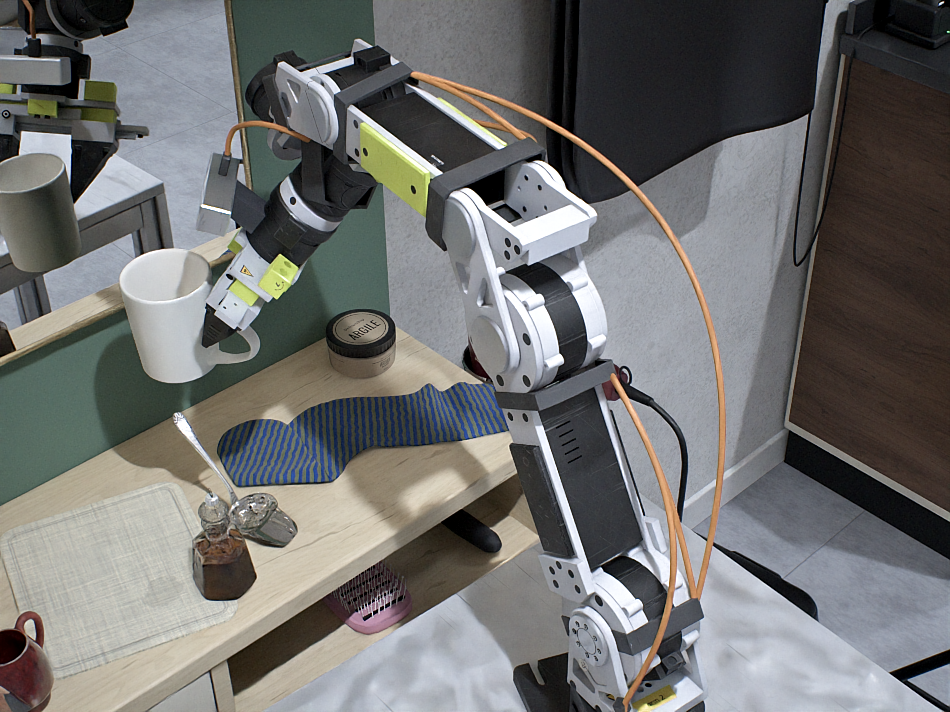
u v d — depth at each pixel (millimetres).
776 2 1781
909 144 2115
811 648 1184
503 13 1596
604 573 1003
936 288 2191
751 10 1768
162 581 1284
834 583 2400
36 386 1341
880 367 2347
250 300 1137
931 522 2435
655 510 1324
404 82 1058
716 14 1729
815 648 1184
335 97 1030
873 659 2262
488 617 1216
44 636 1230
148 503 1368
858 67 2124
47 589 1276
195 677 1225
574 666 1044
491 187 1002
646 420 2242
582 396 992
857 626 2320
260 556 1314
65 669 1199
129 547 1319
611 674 997
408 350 1573
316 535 1336
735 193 2127
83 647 1219
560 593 1015
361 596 1447
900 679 1944
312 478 1387
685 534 1297
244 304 1135
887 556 2451
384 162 998
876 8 2125
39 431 1368
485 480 1408
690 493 2468
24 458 1369
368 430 1456
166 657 1214
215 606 1258
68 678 1195
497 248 924
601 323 961
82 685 1189
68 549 1317
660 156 1768
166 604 1260
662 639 982
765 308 2359
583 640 1006
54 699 1177
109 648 1218
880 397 2375
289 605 1273
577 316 949
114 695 1180
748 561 2307
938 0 2064
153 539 1328
